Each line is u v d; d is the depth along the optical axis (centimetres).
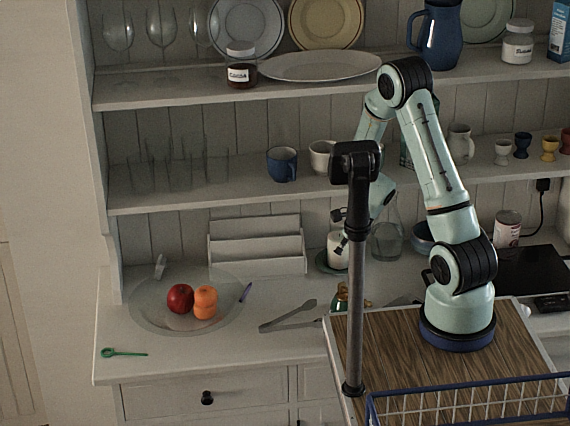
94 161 220.1
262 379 237.7
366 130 215.3
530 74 225.1
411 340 206.8
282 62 228.3
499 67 227.6
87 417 297.4
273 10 229.2
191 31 231.5
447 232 194.8
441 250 195.9
